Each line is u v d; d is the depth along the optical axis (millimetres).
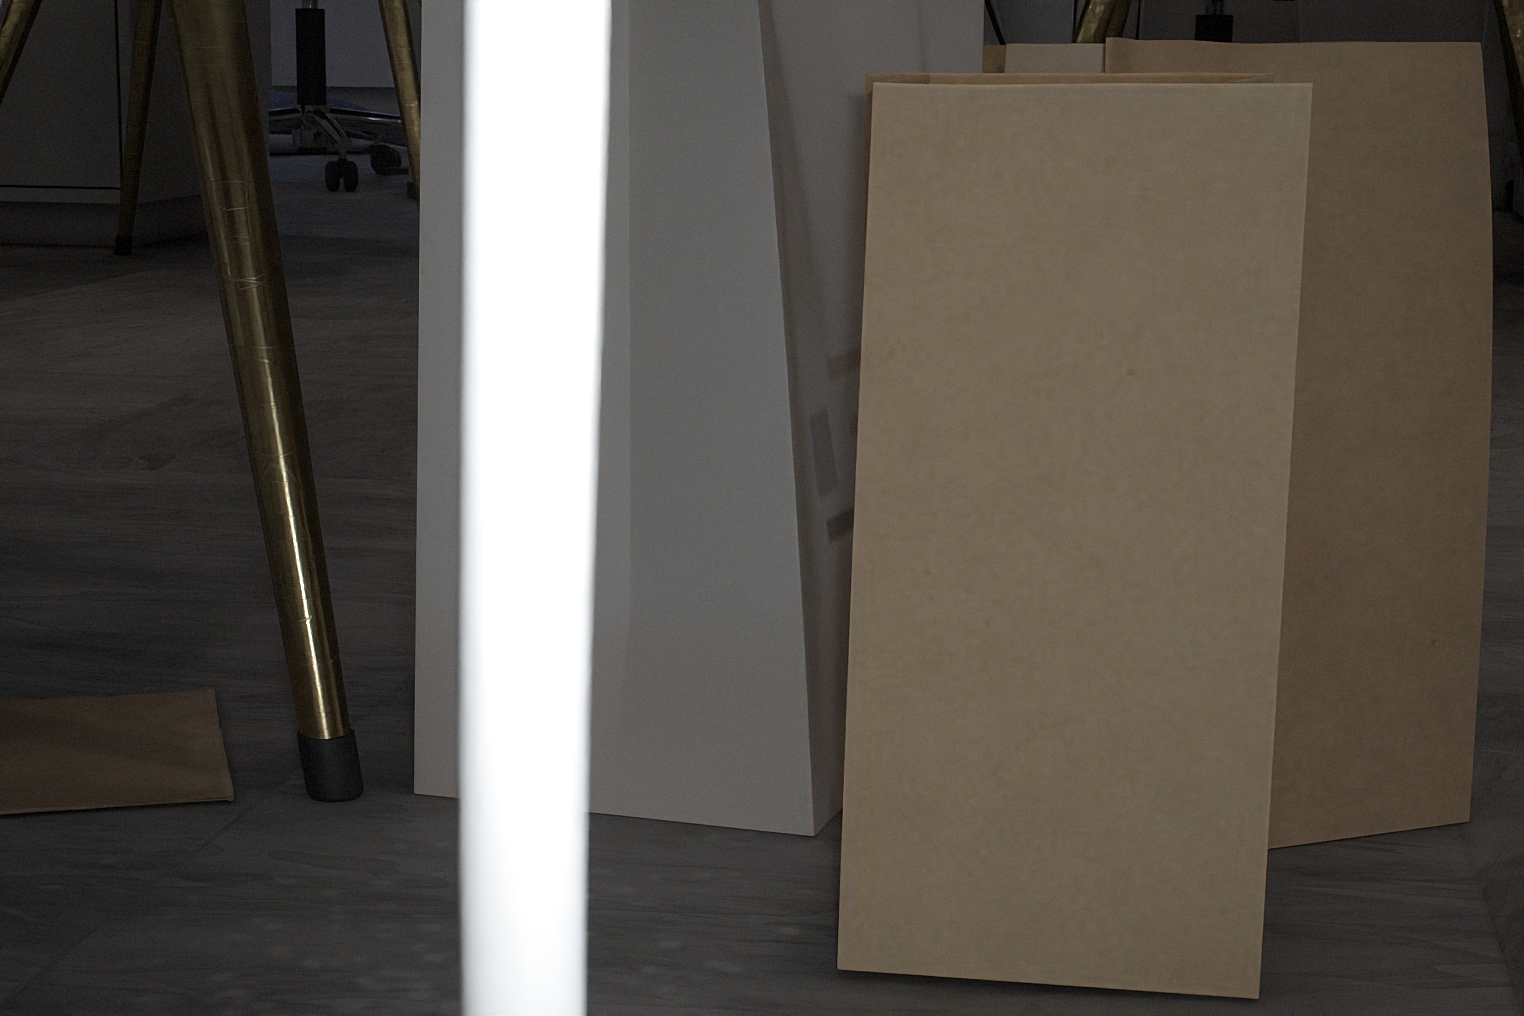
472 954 124
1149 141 705
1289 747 874
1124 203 709
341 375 2044
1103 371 717
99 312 2469
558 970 124
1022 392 721
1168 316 712
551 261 109
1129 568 724
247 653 1137
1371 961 774
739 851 871
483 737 118
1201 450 716
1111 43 821
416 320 2433
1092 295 714
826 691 920
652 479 914
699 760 900
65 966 757
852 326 1003
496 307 110
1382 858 871
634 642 917
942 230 718
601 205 111
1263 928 802
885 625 736
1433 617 890
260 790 934
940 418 725
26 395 1914
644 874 846
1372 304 868
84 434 1736
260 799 923
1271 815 876
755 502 885
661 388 909
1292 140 699
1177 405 715
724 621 898
